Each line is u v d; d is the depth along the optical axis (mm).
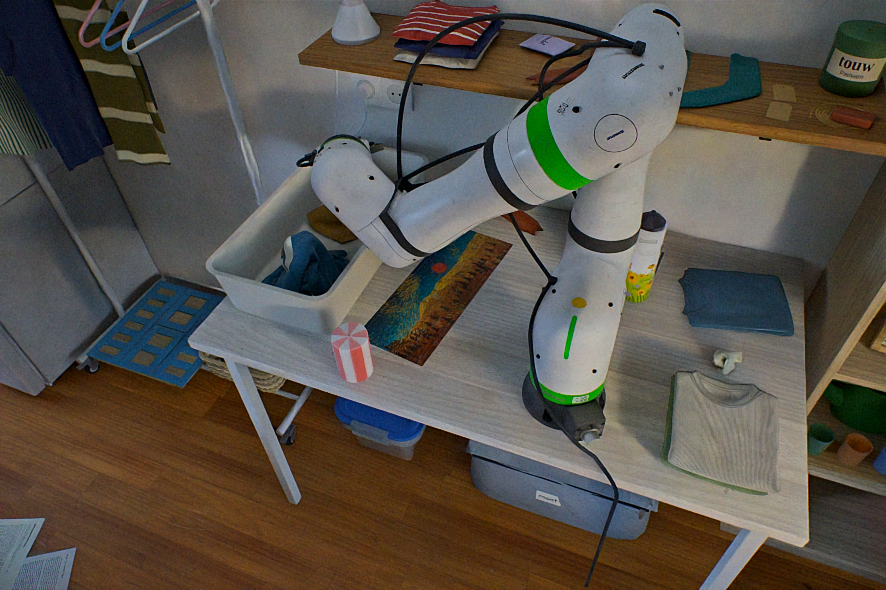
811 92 1075
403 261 1004
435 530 1799
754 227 1409
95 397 2177
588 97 707
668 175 1402
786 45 1138
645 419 1122
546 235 1500
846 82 1044
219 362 2005
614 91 686
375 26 1281
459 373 1209
